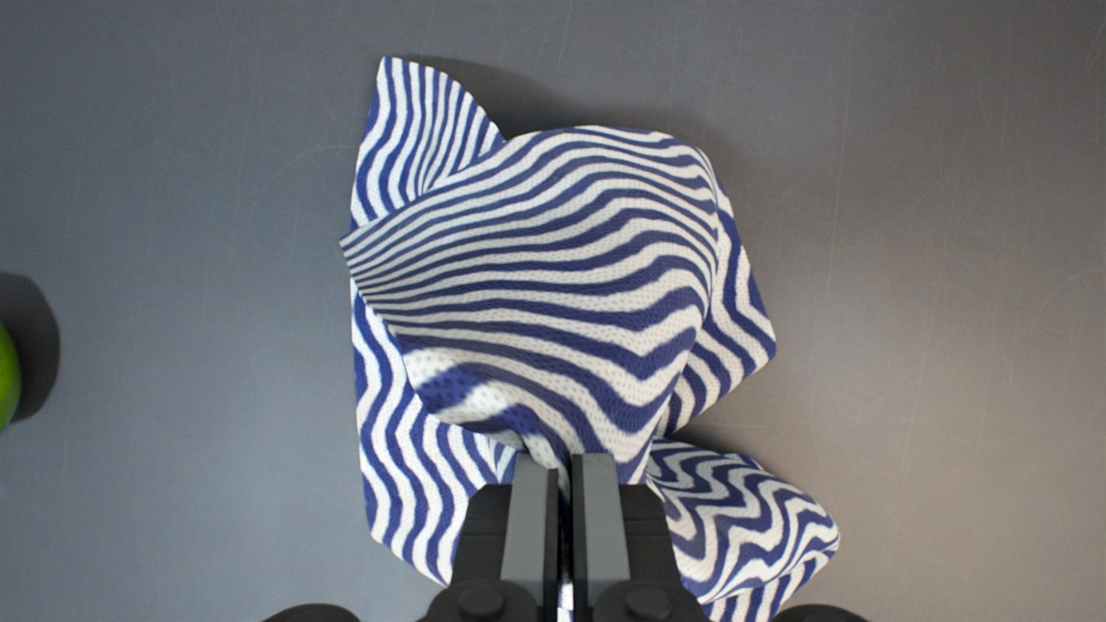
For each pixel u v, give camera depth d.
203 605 0.350
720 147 0.327
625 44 0.328
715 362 0.320
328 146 0.338
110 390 0.350
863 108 0.322
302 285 0.341
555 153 0.240
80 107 0.346
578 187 0.220
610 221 0.202
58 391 0.352
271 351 0.343
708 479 0.261
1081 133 0.314
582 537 0.097
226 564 0.348
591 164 0.234
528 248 0.190
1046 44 0.314
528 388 0.127
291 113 0.339
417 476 0.338
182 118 0.342
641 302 0.169
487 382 0.118
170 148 0.343
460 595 0.081
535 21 0.330
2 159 0.350
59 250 0.349
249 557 0.347
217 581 0.349
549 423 0.123
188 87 0.342
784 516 0.252
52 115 0.347
